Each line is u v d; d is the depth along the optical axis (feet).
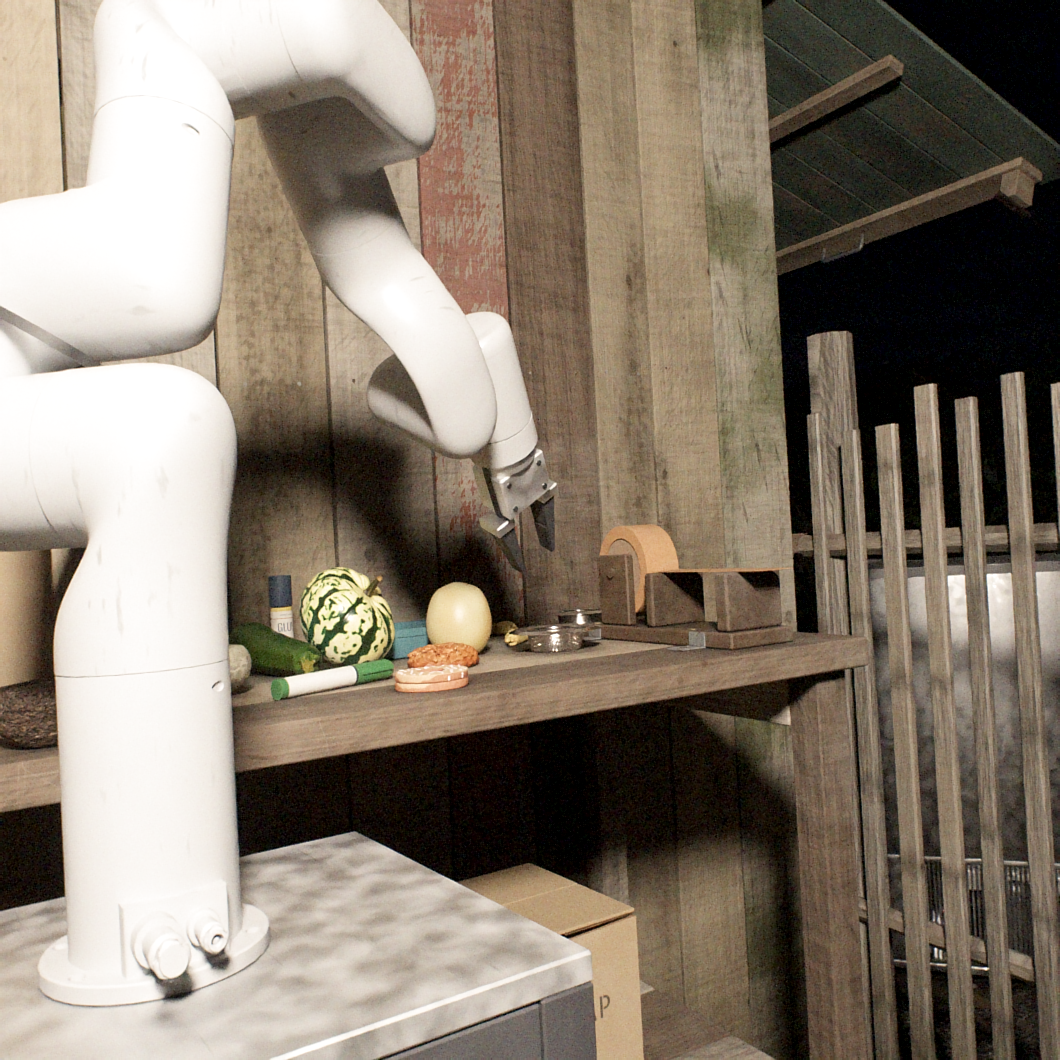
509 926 1.983
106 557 1.791
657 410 5.693
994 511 23.786
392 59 2.413
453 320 2.935
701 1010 5.682
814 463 6.057
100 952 1.791
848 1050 3.811
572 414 5.404
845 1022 3.809
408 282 2.886
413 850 4.841
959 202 8.771
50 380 1.884
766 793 5.999
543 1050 1.784
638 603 4.265
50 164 4.150
